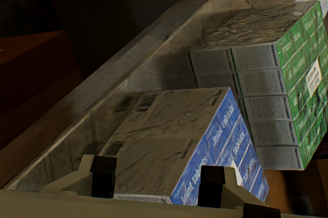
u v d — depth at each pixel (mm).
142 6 1433
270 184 807
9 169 448
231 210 210
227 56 641
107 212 201
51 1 1440
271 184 809
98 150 513
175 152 474
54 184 230
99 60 1560
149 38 646
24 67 1057
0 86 1005
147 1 1421
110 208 204
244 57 632
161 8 1410
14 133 1018
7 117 1010
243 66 635
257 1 846
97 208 203
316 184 957
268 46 615
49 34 1161
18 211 197
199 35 690
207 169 254
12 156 468
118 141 517
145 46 625
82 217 197
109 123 530
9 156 470
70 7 1537
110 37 1514
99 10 1497
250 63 630
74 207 202
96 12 1504
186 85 651
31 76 1069
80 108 519
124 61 600
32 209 199
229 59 641
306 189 917
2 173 445
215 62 650
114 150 507
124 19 1472
